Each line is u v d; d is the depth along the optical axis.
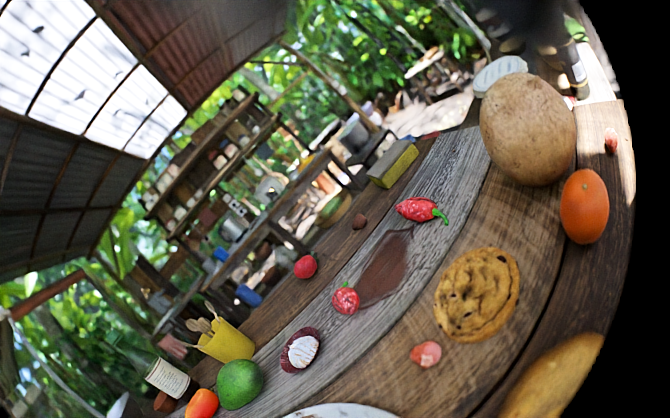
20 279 1.215
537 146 0.077
